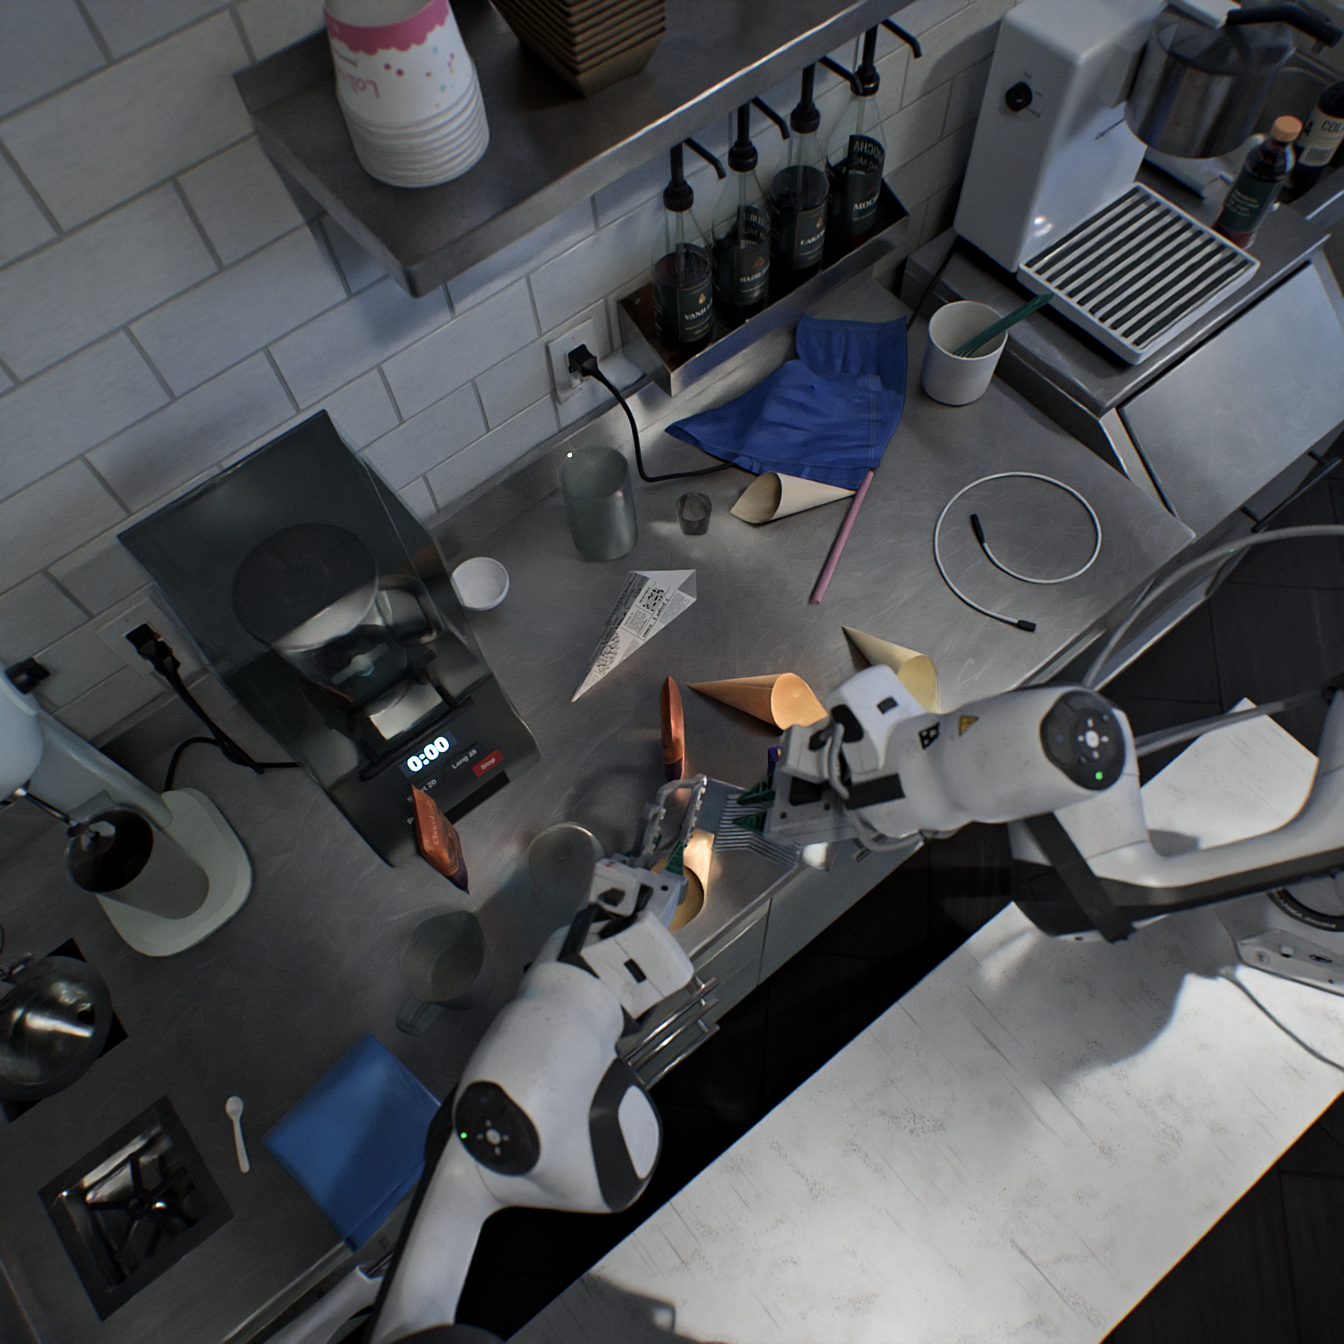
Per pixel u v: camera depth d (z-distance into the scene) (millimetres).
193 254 983
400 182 870
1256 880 739
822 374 1609
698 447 1606
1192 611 2337
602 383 1511
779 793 924
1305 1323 1859
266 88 911
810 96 1268
